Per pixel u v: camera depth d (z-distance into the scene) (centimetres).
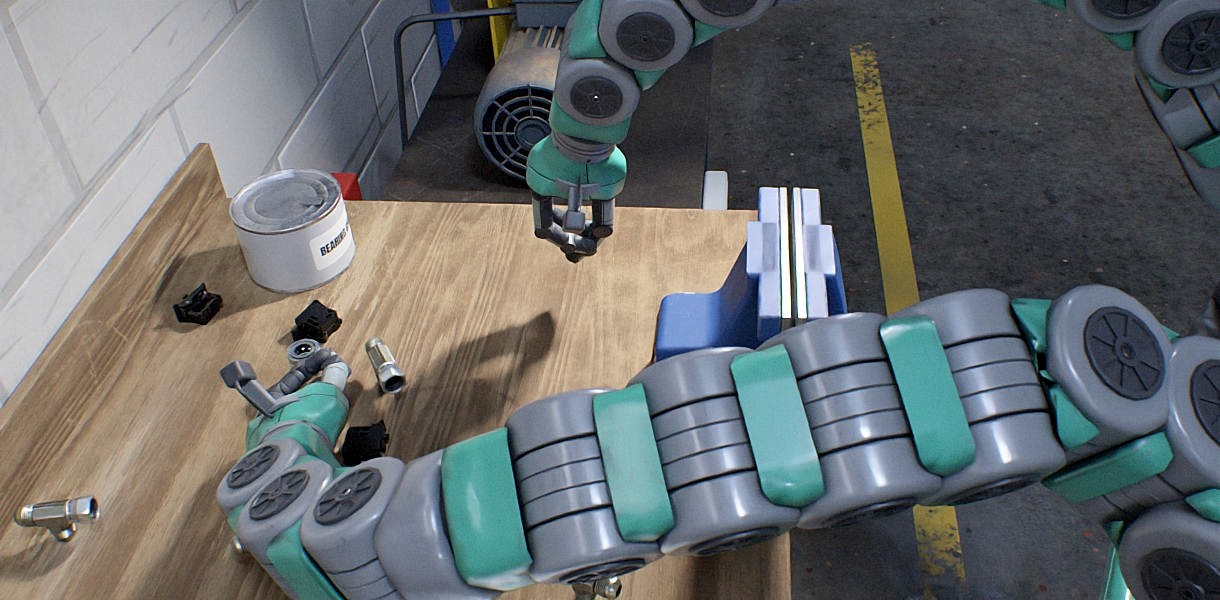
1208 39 73.4
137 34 111.5
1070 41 343.8
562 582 57.5
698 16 78.6
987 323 57.6
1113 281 249.0
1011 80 324.9
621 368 103.6
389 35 193.9
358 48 178.1
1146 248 258.2
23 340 94.7
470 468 58.7
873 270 255.8
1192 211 269.3
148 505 92.3
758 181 287.1
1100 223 266.8
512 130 151.3
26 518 86.8
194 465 95.8
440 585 59.1
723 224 121.1
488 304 111.8
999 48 341.4
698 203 152.2
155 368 106.2
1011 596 184.2
